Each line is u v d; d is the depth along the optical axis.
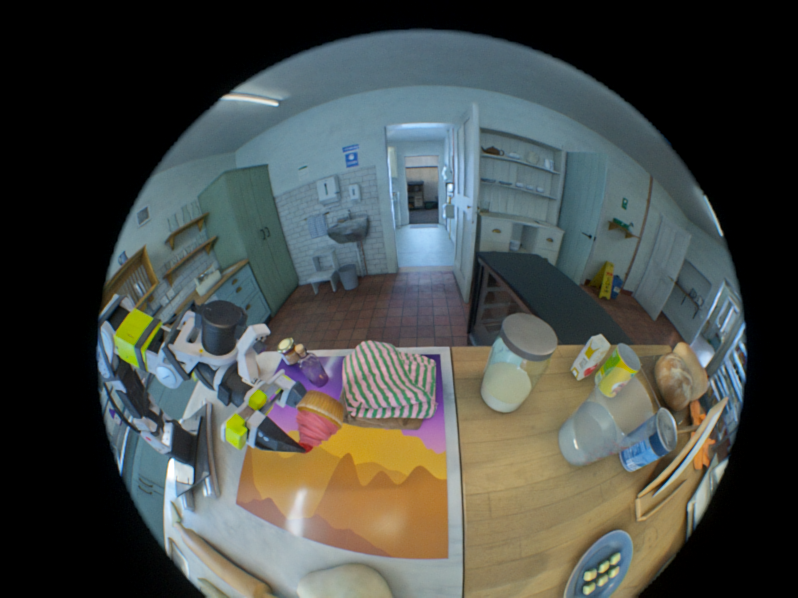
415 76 0.497
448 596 0.126
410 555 0.179
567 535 0.161
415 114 1.024
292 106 0.524
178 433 0.174
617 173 0.952
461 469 0.272
